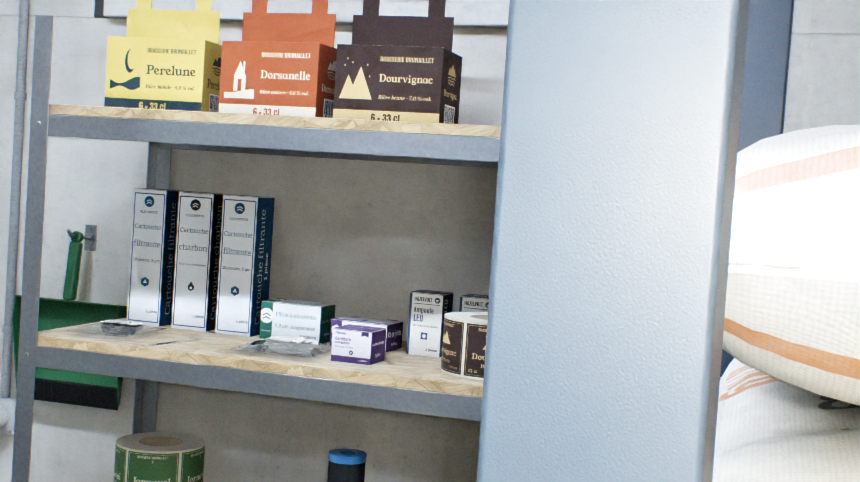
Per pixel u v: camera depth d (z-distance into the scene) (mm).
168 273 2274
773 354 488
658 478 355
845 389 486
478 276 2243
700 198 350
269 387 1911
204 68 2093
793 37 2064
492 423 370
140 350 1982
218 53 2145
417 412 1837
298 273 2354
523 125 365
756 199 470
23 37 2506
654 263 354
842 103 2042
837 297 442
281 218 2362
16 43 2537
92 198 2491
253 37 2130
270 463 2382
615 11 356
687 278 352
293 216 2355
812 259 445
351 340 1950
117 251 2476
